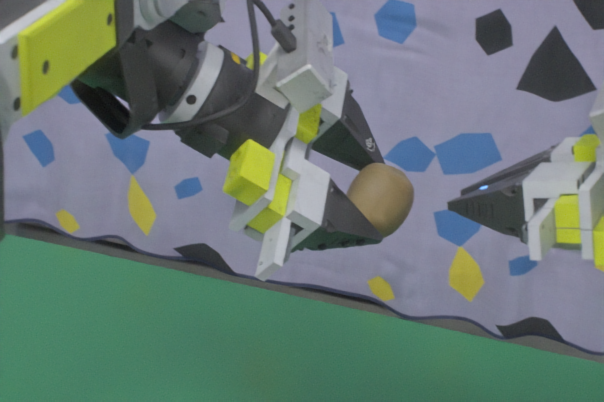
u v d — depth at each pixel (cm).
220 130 67.1
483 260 110.6
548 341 123.3
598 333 110.6
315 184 67.9
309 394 102.6
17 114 47.9
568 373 109.0
